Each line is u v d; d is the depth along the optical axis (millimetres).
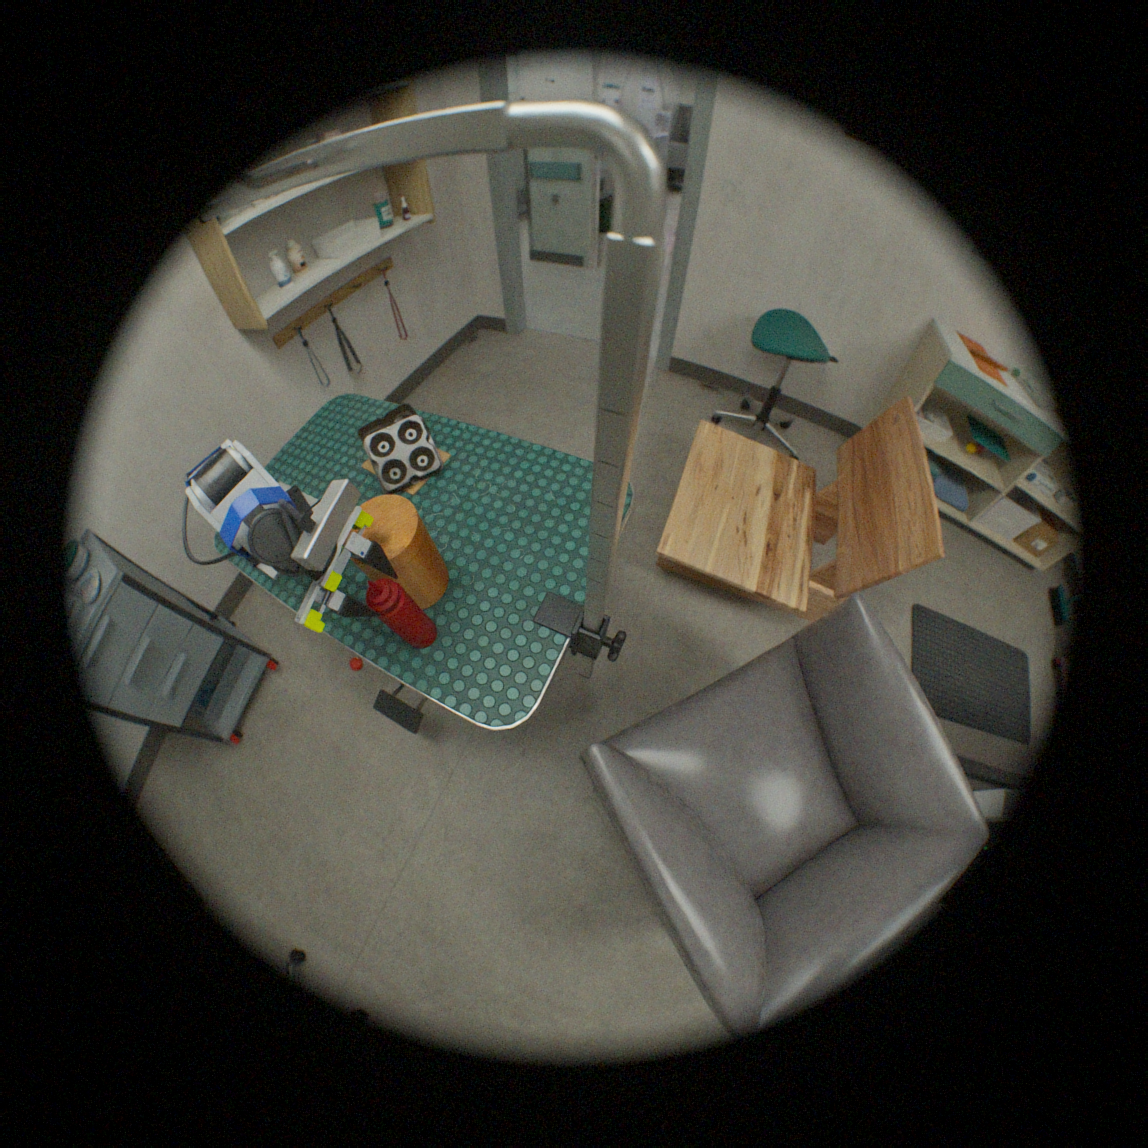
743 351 1918
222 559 354
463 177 1584
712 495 1414
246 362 1158
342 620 657
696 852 565
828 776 786
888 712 664
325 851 1056
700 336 1961
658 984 860
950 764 562
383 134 126
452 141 126
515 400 2104
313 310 1317
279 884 967
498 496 785
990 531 1587
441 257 1851
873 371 1620
